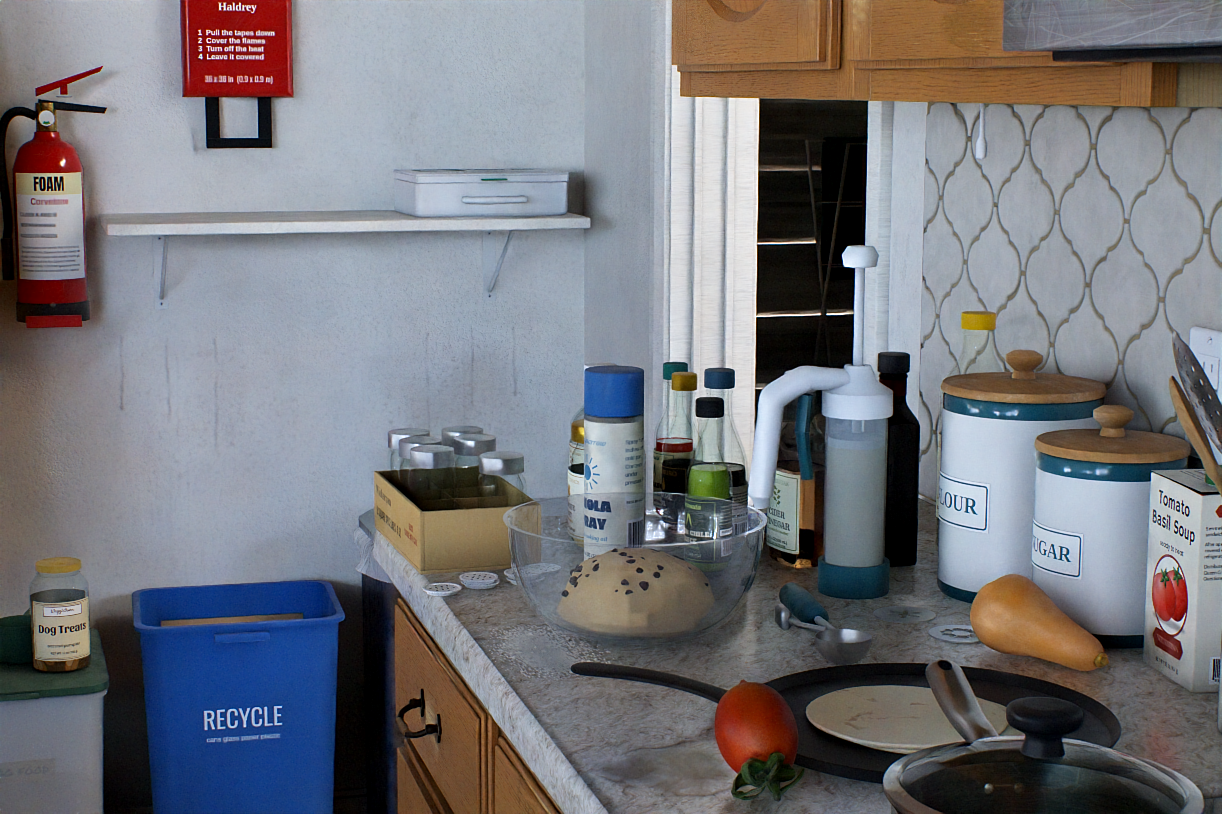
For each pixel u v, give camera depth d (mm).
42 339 3624
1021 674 1686
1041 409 1866
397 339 3791
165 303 3668
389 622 3512
